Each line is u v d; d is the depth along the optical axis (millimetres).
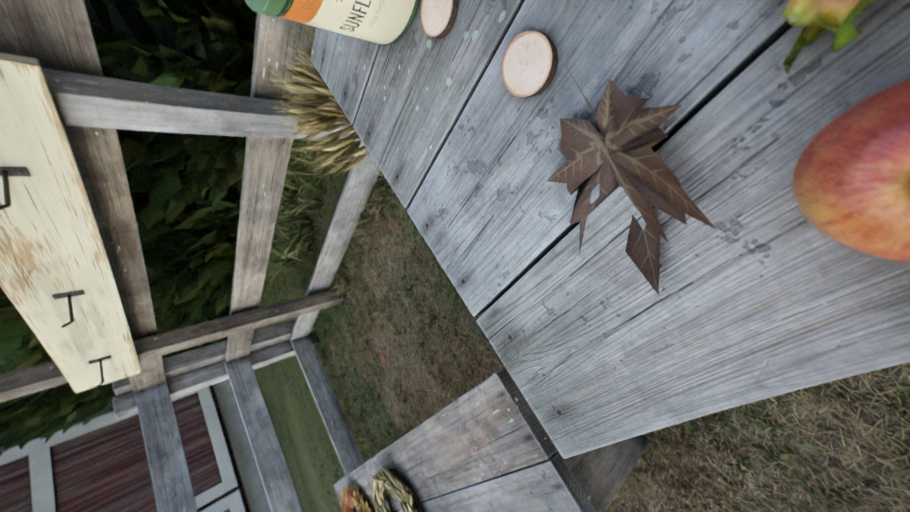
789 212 187
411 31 365
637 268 246
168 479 1946
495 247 336
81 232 992
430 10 331
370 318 2093
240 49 1786
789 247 189
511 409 770
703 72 201
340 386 2662
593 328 278
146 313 1587
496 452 832
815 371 192
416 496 1159
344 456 2381
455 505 1000
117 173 1041
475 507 932
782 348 199
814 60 173
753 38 185
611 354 271
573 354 296
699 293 222
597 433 293
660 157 223
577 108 256
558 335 303
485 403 828
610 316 266
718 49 195
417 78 371
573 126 248
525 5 270
